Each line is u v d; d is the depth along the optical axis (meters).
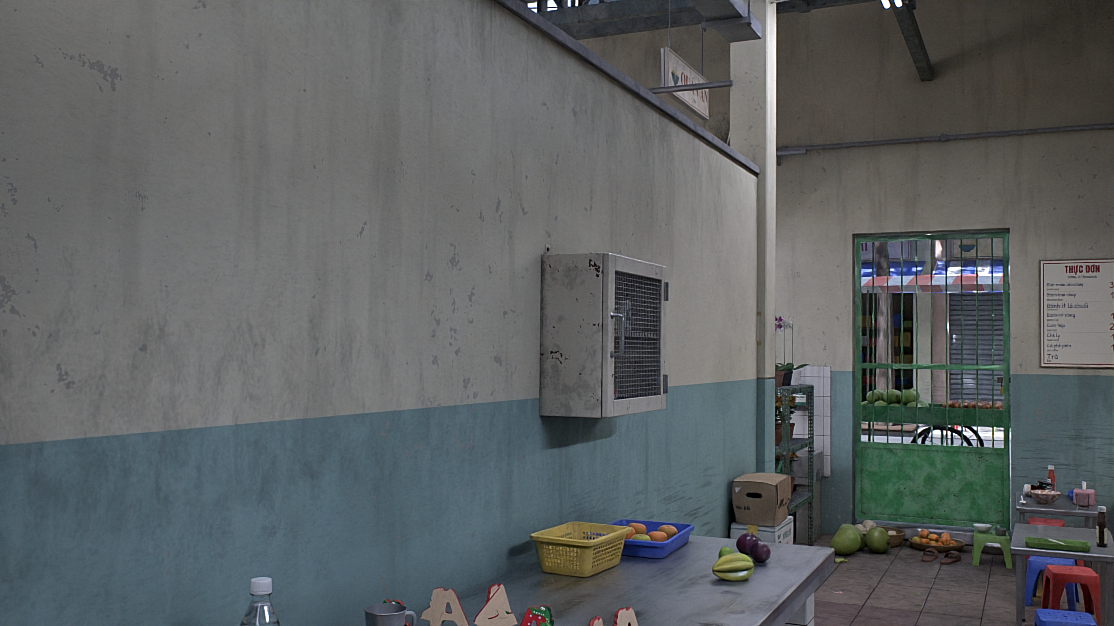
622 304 3.210
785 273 8.006
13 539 1.402
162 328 1.645
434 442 2.394
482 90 2.614
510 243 2.750
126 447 1.579
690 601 2.394
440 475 2.418
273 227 1.888
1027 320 7.261
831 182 7.881
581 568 2.626
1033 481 7.208
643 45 8.584
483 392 2.610
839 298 7.823
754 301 5.186
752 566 2.619
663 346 3.249
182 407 1.683
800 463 7.390
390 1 2.239
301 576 1.955
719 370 4.595
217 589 1.753
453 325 2.476
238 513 1.801
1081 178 7.148
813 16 7.986
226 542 1.774
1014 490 7.257
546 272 2.911
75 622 1.493
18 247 1.412
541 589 2.498
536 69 2.902
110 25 1.555
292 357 1.935
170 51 1.664
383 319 2.208
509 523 2.737
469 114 2.552
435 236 2.403
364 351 2.144
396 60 2.259
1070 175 7.178
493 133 2.666
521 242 2.810
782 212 8.034
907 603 5.661
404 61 2.288
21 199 1.416
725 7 3.298
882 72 7.748
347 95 2.096
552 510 2.983
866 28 7.811
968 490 7.485
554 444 2.998
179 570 1.675
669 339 3.960
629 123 3.575
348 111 2.098
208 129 1.740
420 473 2.339
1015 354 7.286
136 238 1.598
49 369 1.455
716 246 4.561
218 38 1.763
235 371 1.796
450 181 2.467
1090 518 7.048
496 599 2.076
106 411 1.545
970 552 7.137
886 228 7.695
